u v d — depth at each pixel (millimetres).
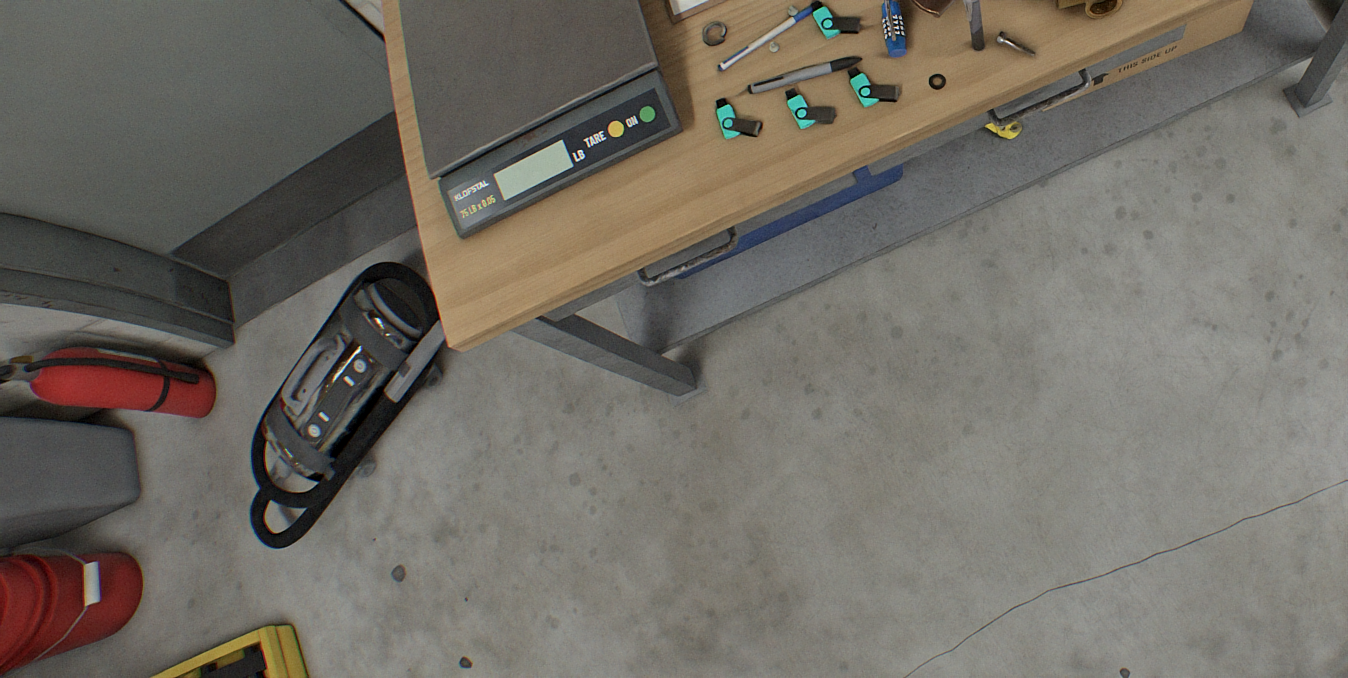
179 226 1683
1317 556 1808
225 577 1722
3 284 1342
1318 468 1866
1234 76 1919
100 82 1260
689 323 1762
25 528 1606
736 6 1232
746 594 1784
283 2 1396
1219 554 1814
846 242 1813
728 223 1165
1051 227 2029
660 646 1742
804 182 1163
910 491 1857
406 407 1887
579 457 1866
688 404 1908
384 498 1815
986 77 1198
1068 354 1945
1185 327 1961
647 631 1751
